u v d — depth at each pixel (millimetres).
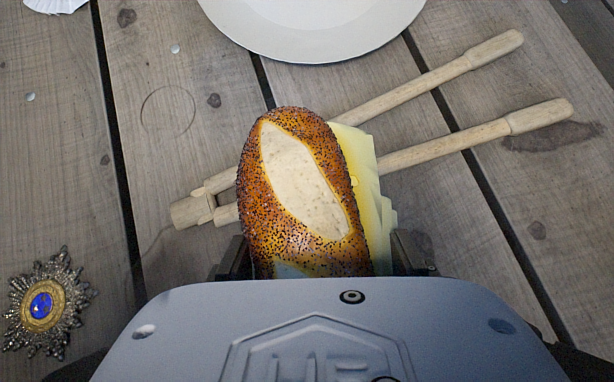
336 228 179
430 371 83
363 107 372
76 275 342
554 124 371
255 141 207
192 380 85
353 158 216
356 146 223
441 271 330
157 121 398
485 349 89
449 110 386
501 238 337
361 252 177
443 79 379
